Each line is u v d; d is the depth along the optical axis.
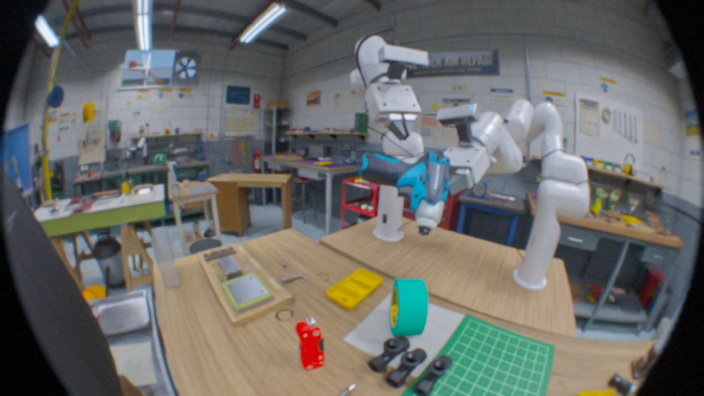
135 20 1.130
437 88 2.117
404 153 0.818
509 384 0.181
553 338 0.236
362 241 0.797
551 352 0.203
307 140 3.700
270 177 2.567
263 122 3.947
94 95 1.405
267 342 0.309
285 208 2.485
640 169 0.652
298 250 0.674
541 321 0.310
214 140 3.310
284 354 0.289
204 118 3.089
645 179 0.565
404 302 0.320
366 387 0.236
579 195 0.352
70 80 0.885
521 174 1.651
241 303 0.360
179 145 2.830
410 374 0.256
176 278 0.418
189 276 0.443
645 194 0.609
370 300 0.457
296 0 2.240
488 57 1.671
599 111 0.962
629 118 0.695
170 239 2.099
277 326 0.354
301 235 0.786
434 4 1.881
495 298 0.438
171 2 1.496
